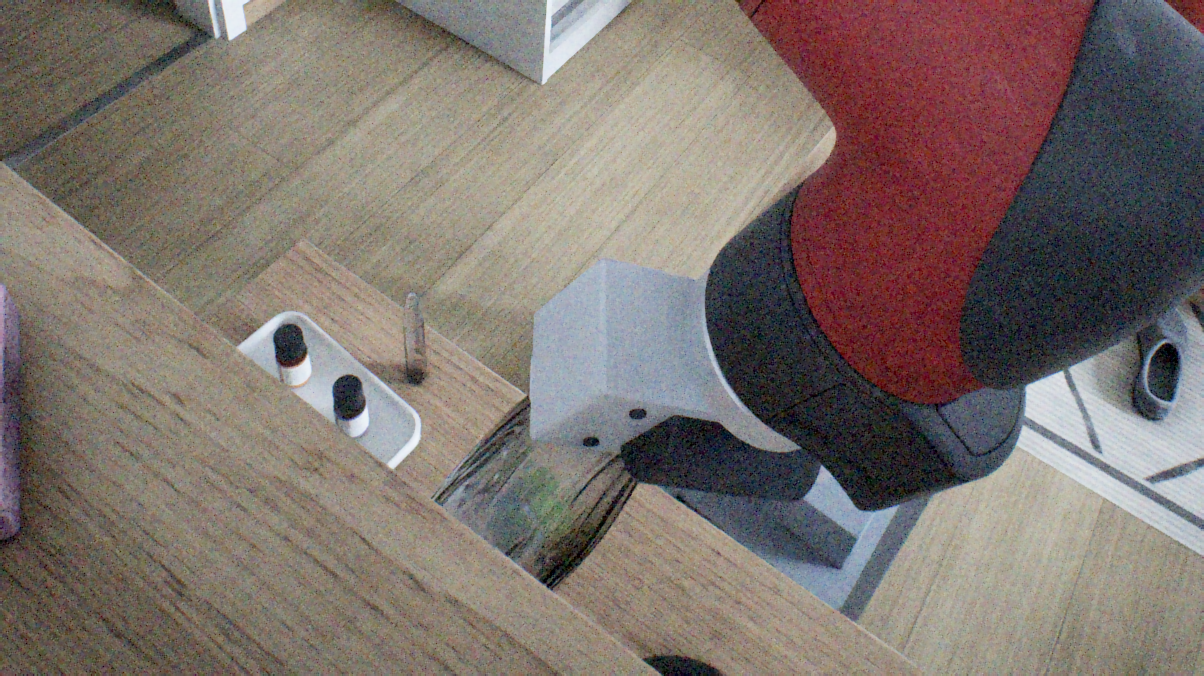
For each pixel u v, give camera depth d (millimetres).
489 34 2401
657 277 402
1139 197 262
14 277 456
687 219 2160
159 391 427
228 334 926
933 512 1767
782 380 347
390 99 2307
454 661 368
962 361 308
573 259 2058
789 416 354
